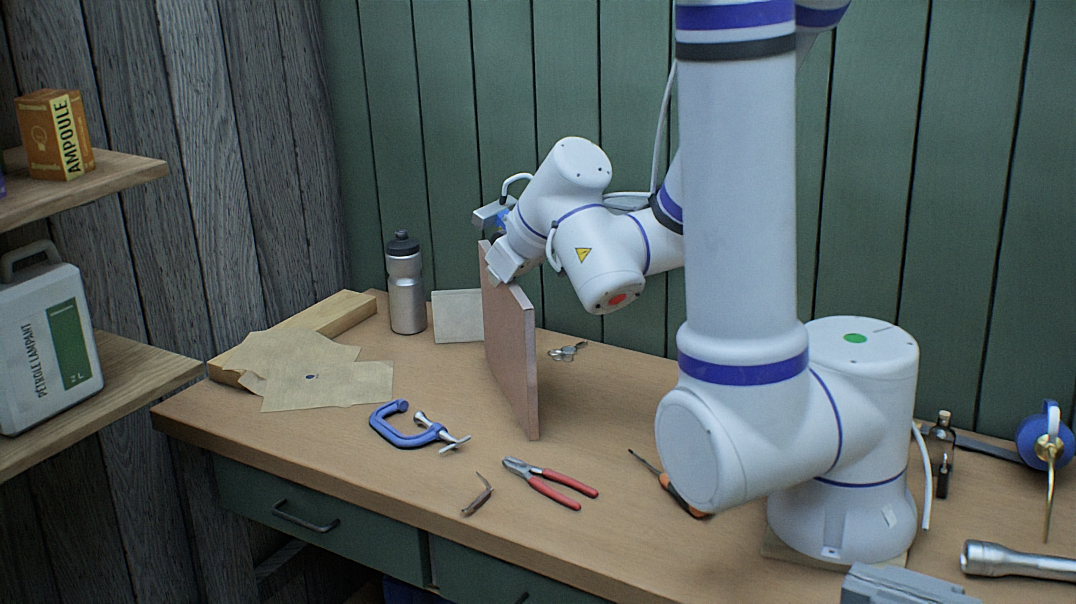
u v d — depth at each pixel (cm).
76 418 156.5
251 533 230.9
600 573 146.7
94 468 193.4
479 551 161.9
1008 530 151.5
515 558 154.8
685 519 156.6
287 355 204.0
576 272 157.8
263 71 210.2
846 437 134.4
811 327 144.3
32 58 169.2
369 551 176.6
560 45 192.7
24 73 168.5
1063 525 152.0
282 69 214.3
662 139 188.3
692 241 126.3
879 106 166.3
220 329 212.7
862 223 174.3
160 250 197.0
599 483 165.7
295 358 204.5
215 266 208.6
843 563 143.1
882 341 139.8
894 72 163.3
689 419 131.1
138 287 194.8
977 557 140.8
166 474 208.0
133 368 170.4
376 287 240.5
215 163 204.0
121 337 181.1
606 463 170.7
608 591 147.0
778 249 123.8
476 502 160.8
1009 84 155.3
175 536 212.9
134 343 178.8
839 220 176.2
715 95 118.1
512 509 160.4
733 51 115.8
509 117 204.3
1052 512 154.9
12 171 156.7
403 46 212.0
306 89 220.8
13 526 181.3
